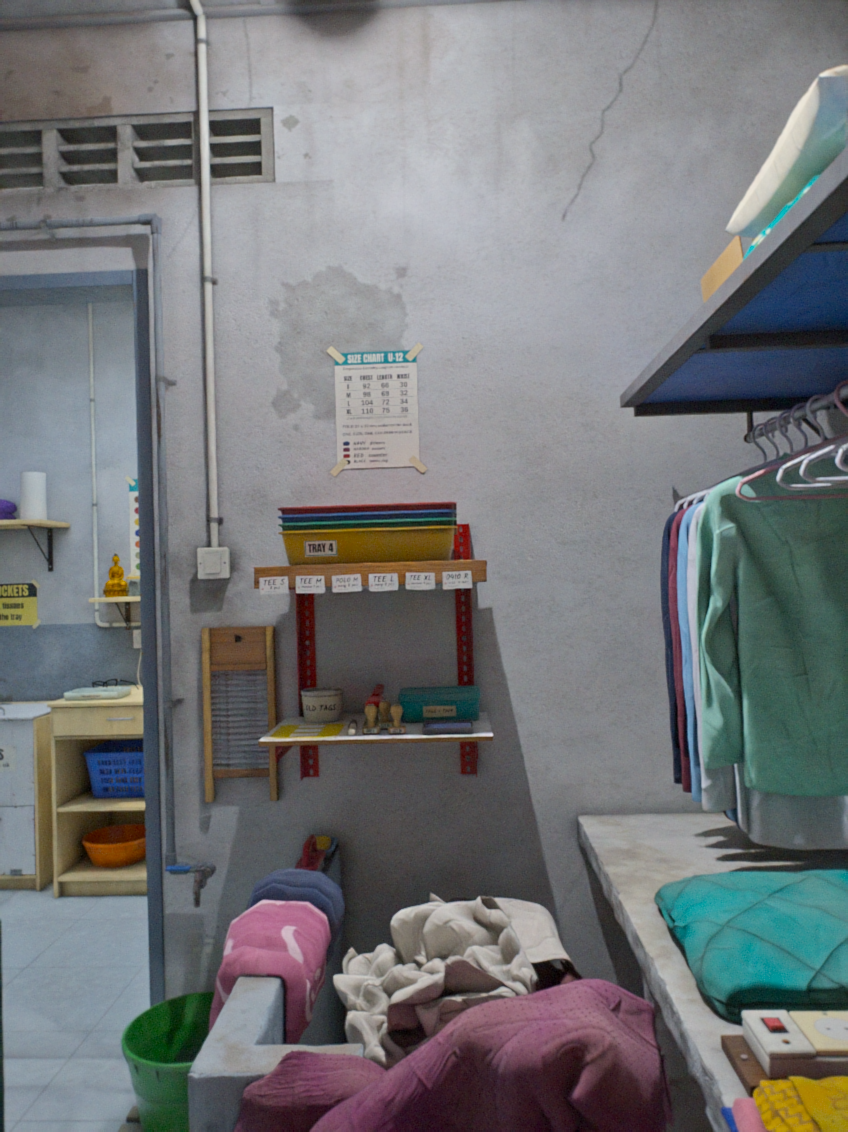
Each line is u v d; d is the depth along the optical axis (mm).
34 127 2224
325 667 2149
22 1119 2022
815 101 1177
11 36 2222
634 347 2133
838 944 1187
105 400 4049
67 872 3516
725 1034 1067
